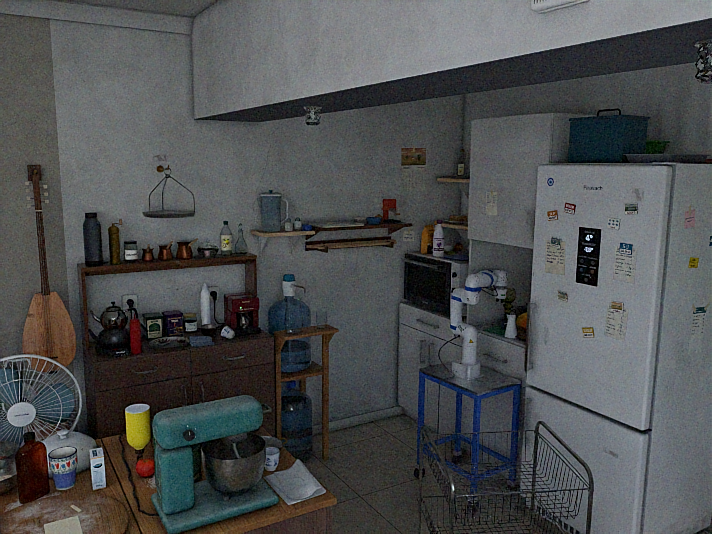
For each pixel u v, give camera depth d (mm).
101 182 3322
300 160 3900
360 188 4155
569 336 2948
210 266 3699
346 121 4028
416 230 4444
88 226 3206
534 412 3180
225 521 1816
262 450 1875
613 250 2704
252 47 2708
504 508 3355
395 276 4408
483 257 3779
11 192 3114
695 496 2952
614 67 1538
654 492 2763
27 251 3188
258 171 3768
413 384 4366
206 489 1925
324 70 2168
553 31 1304
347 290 4218
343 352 4274
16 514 1815
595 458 2872
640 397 2645
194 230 3618
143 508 1880
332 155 4011
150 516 1838
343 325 4242
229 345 3394
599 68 1556
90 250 3226
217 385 3392
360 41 1953
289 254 3955
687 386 2777
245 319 3569
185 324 3570
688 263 2643
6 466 2036
